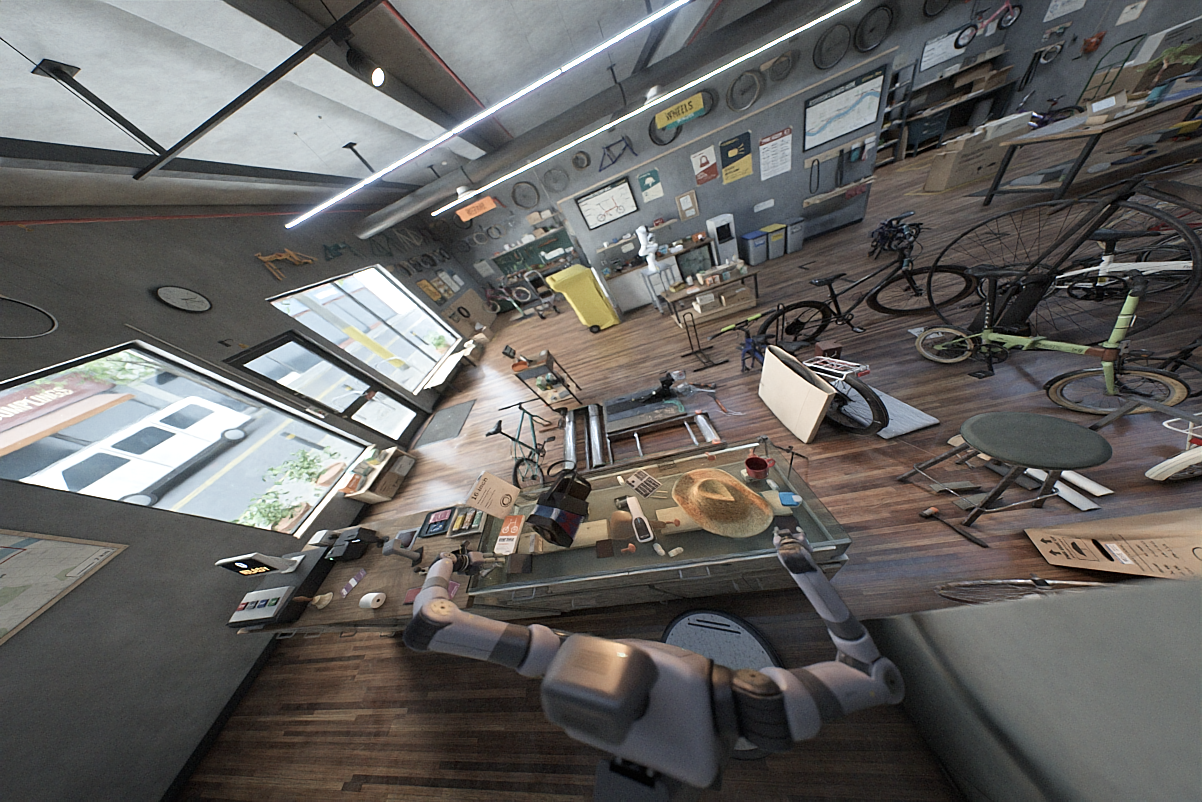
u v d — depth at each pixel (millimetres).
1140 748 297
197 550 2266
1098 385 1769
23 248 2179
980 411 1892
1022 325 2076
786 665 1329
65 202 2416
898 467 1805
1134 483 1391
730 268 3868
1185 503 1287
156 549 2110
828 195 4628
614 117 5708
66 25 1366
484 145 5160
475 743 1497
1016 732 491
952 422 1900
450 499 3081
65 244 2360
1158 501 1319
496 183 7257
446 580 827
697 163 4235
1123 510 1336
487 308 8979
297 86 2304
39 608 1687
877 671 626
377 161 4279
